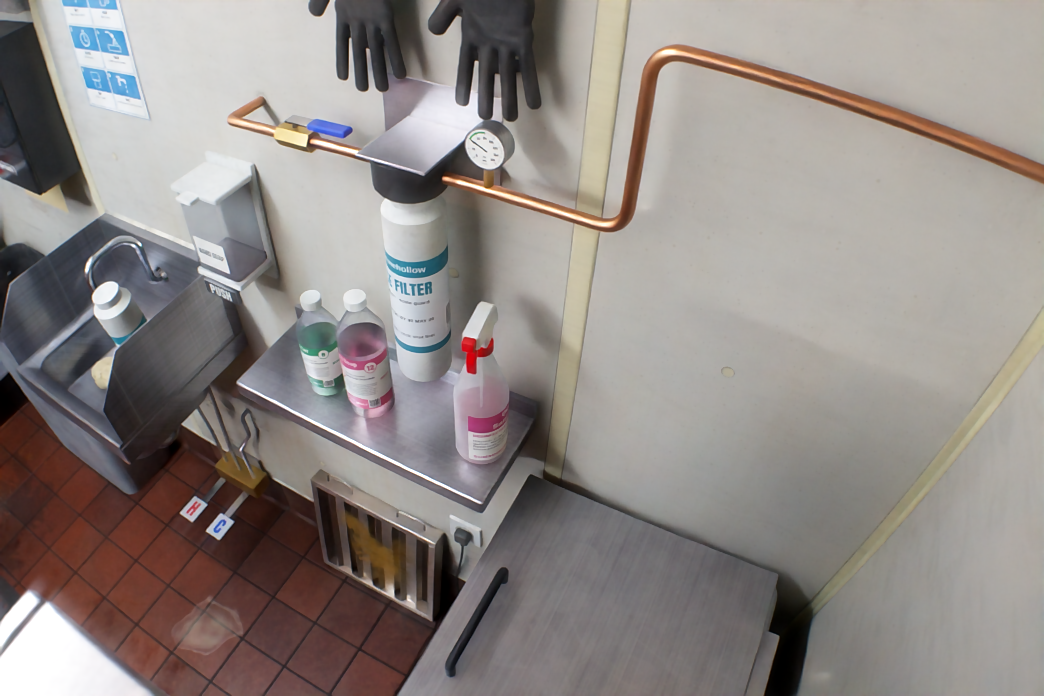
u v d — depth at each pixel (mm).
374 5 709
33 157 1217
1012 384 658
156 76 1024
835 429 852
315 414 1111
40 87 1168
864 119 588
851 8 527
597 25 655
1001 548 556
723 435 960
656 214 777
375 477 1596
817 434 873
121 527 1948
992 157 475
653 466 1081
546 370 1049
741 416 919
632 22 638
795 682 1046
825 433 865
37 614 279
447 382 1172
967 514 667
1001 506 590
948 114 541
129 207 1349
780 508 1004
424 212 819
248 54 900
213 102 1001
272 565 1910
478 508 1018
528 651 971
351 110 885
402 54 788
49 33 1088
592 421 1078
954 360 698
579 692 926
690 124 683
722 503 1061
